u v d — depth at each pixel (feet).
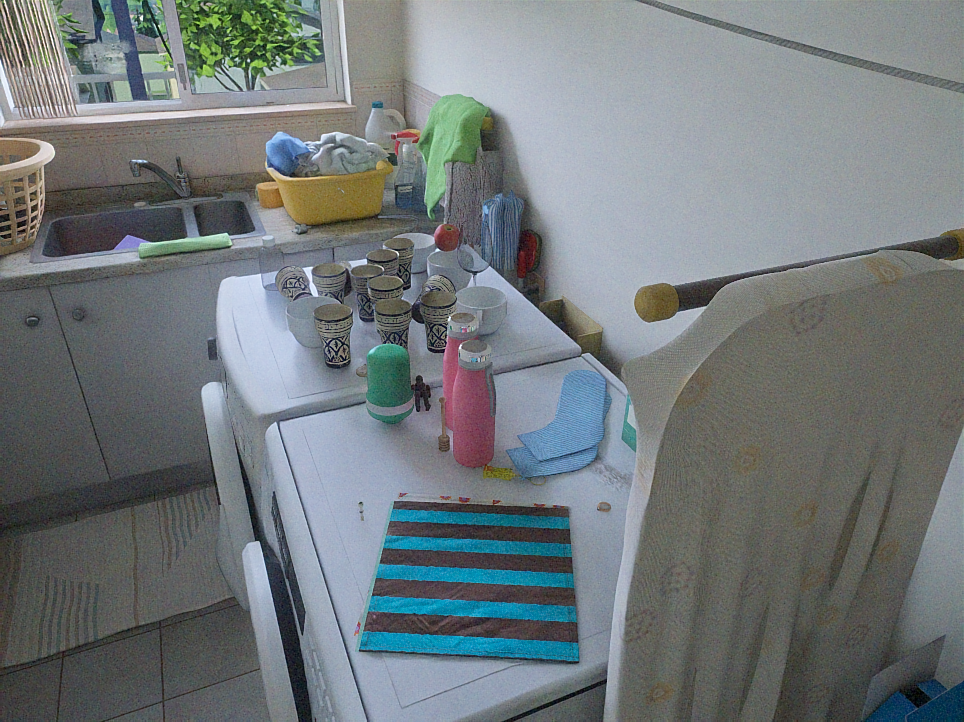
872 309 2.246
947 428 2.738
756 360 2.129
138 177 8.330
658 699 2.723
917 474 2.796
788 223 3.706
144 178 8.361
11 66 7.337
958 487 3.106
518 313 5.576
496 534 3.469
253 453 4.548
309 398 4.485
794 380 2.242
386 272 5.506
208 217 8.471
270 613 3.382
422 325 5.373
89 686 6.194
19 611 6.852
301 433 4.193
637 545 2.271
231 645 6.581
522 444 4.128
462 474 3.883
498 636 2.955
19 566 7.342
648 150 4.681
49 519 7.981
